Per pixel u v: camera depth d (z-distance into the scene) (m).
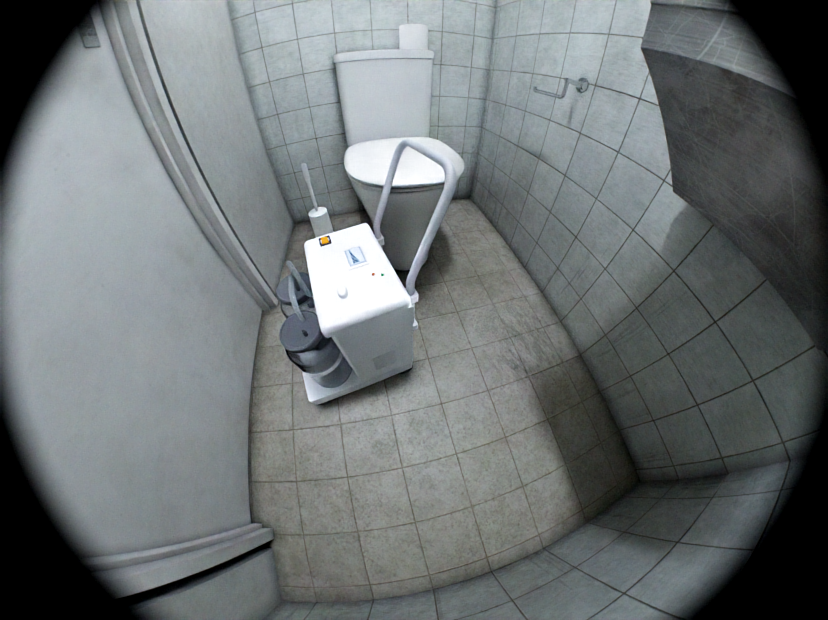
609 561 0.190
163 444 0.246
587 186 0.546
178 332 0.373
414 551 0.365
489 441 0.545
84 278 0.161
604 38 0.285
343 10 0.496
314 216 0.993
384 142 0.732
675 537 0.140
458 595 0.258
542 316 0.806
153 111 0.243
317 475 0.481
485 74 0.795
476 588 0.269
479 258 1.005
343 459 0.515
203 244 0.500
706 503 0.150
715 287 0.251
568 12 0.319
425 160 0.598
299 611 0.212
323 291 0.388
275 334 0.756
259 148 0.779
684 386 0.321
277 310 0.823
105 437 0.141
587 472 0.453
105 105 0.141
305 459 0.506
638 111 0.312
